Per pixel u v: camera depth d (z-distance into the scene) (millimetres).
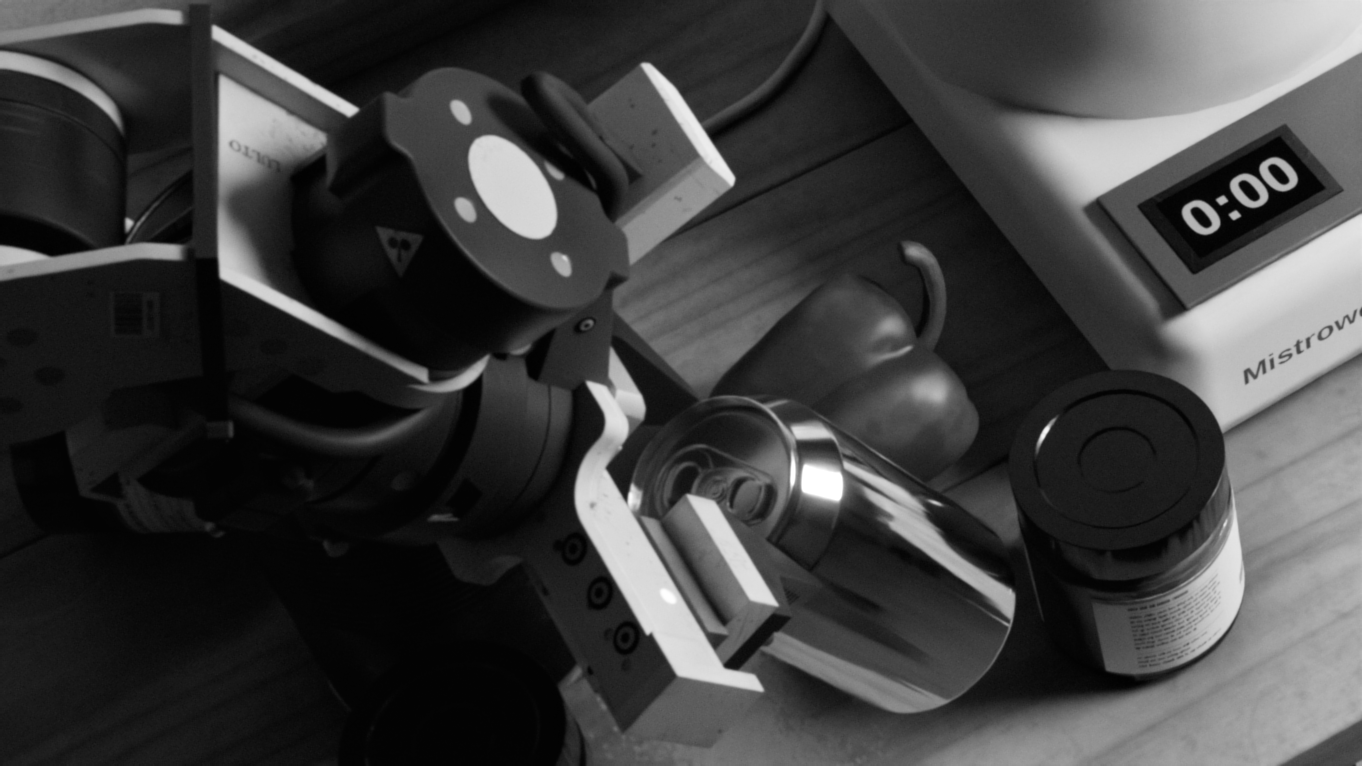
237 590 1109
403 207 685
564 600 785
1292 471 1115
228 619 1102
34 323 664
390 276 690
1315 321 1086
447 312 695
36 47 692
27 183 672
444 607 1007
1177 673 1070
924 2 1093
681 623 787
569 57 1244
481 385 763
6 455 1147
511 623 1033
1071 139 1096
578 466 792
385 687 982
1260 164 1080
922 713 1066
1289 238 1063
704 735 788
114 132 705
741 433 886
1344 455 1117
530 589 1031
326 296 696
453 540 809
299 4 1213
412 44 1248
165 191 953
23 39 690
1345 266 1077
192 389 693
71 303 661
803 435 883
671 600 791
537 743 968
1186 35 1068
